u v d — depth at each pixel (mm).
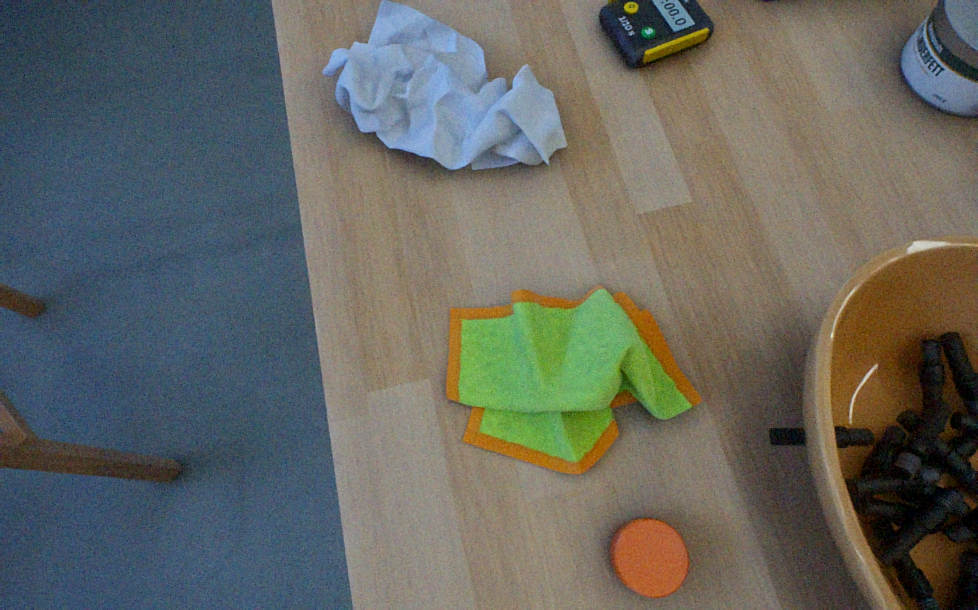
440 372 388
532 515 355
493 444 369
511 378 373
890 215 417
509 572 344
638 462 364
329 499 1172
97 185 1448
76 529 1167
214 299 1331
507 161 442
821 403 278
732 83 462
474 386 377
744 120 449
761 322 393
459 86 417
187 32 1613
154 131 1500
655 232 418
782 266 406
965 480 322
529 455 366
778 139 442
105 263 1372
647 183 432
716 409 373
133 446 1221
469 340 393
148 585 1127
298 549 1141
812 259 407
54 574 1139
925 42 429
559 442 360
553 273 410
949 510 308
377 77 461
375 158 448
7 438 810
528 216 426
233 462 1203
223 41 1597
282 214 1403
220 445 1216
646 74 467
